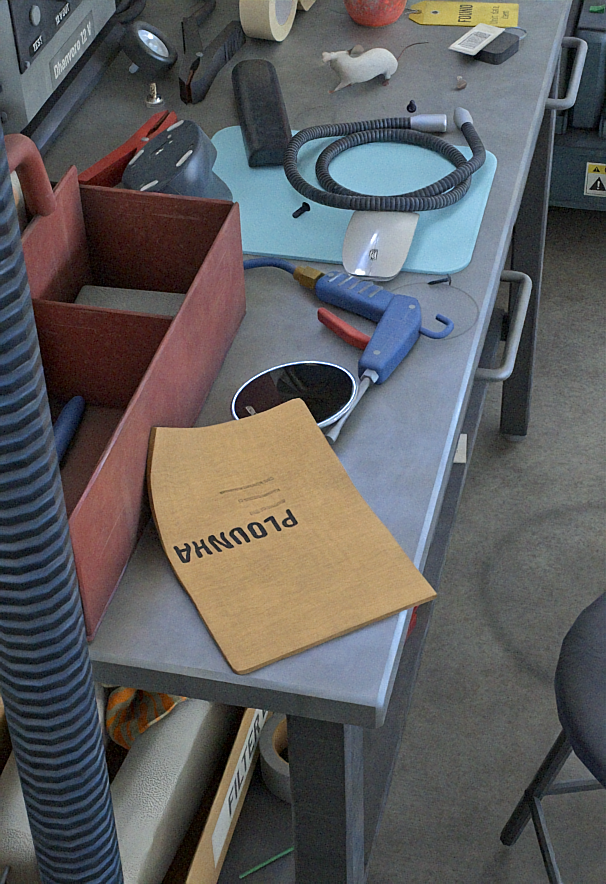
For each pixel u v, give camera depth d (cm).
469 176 142.3
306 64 163.3
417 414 118.2
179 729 166.1
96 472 97.2
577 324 278.5
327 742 104.6
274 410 114.7
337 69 156.3
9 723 81.8
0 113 141.4
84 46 155.2
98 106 157.0
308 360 123.7
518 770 202.6
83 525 95.8
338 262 134.0
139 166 137.8
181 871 163.4
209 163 134.0
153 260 127.0
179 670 99.1
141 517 107.4
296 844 113.3
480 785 200.9
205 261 115.2
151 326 112.4
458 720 209.2
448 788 200.6
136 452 104.3
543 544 235.1
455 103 156.1
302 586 103.6
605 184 287.4
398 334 122.5
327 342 125.5
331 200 136.6
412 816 197.4
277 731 172.7
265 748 170.1
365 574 104.5
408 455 114.5
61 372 117.4
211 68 159.3
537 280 232.5
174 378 110.7
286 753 175.6
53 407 118.9
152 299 123.5
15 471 69.3
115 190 123.5
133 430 103.1
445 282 131.8
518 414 249.7
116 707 170.5
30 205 116.4
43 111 150.1
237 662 98.6
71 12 150.1
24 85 142.2
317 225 138.4
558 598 226.3
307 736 104.6
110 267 128.5
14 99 142.0
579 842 193.9
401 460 114.1
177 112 155.7
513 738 206.7
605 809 197.7
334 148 146.6
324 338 125.9
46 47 146.0
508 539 236.0
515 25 169.1
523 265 231.2
